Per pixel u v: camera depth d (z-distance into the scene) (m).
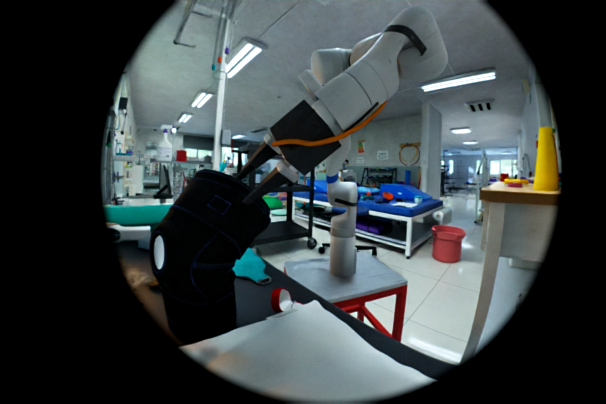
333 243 0.706
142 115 5.758
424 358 0.254
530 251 0.419
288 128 0.282
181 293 0.255
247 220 0.322
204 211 0.284
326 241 2.412
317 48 2.628
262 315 0.347
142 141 7.697
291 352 0.176
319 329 0.215
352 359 0.178
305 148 0.257
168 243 0.249
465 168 14.480
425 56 0.261
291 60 2.947
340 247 0.692
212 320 0.272
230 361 0.153
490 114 4.857
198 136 9.380
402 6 1.801
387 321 1.063
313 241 2.144
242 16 1.984
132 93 3.854
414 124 5.498
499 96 3.678
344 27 2.187
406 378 0.150
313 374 0.152
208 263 0.267
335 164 0.642
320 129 0.251
